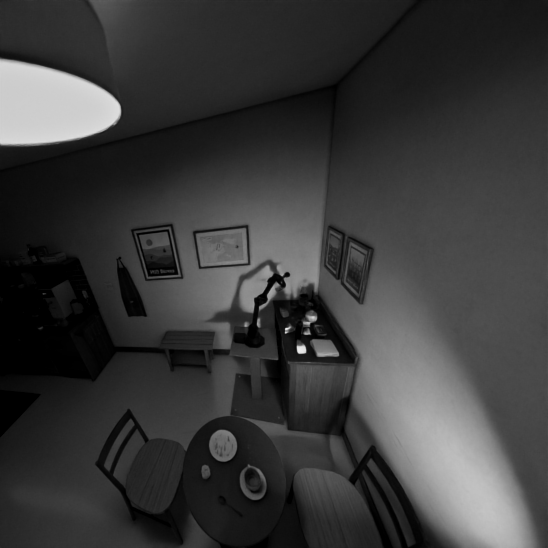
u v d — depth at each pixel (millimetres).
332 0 775
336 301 1850
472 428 745
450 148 762
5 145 794
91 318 2963
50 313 3001
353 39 1045
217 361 2922
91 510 1697
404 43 939
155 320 3005
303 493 1278
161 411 2378
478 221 685
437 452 897
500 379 651
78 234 2638
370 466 1450
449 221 782
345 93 1478
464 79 701
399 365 1099
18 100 517
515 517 634
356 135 1371
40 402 2755
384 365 1225
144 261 2605
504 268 623
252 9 754
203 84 1242
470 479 763
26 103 536
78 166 2266
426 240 887
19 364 3127
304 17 837
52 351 2819
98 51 506
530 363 578
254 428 1396
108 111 665
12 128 669
